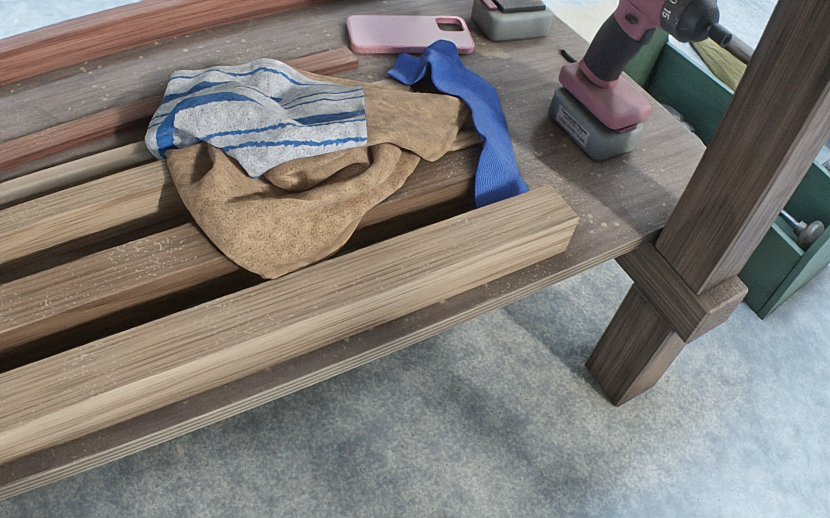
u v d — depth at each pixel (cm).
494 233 55.4
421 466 72.1
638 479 71.9
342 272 51.9
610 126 65.2
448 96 65.6
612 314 86.7
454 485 70.9
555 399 78.2
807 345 84.9
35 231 53.7
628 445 74.6
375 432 74.4
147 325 47.7
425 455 73.0
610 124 65.1
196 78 67.3
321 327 50.5
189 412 48.5
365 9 85.3
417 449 73.4
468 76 74.1
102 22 72.8
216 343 47.2
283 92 66.1
